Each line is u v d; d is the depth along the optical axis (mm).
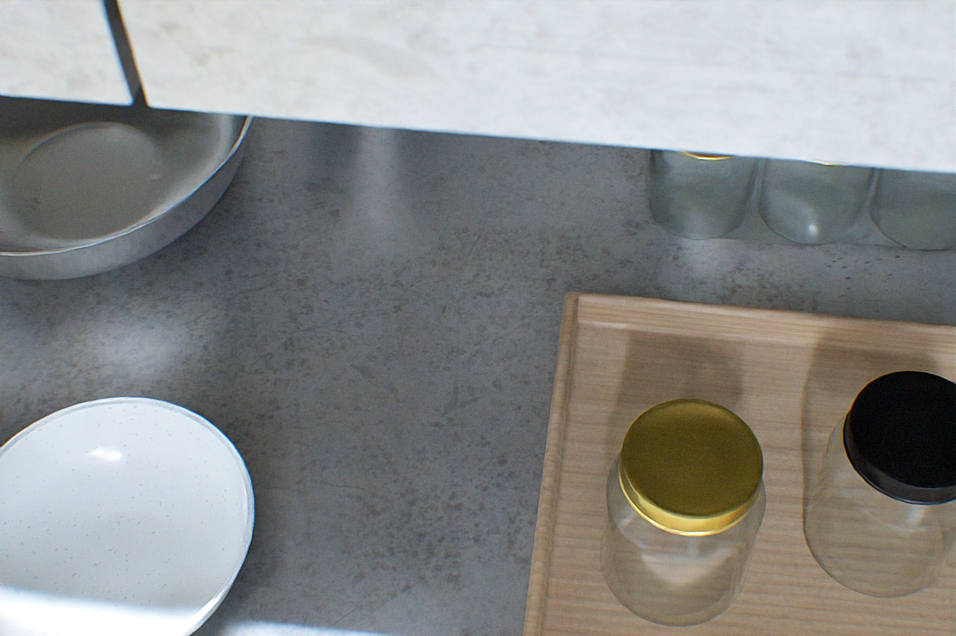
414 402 823
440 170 931
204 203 845
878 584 742
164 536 770
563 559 753
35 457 766
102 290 875
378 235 898
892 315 855
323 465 798
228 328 856
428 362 839
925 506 769
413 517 778
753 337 835
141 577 755
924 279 871
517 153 939
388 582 755
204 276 881
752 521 765
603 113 280
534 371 835
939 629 726
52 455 772
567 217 905
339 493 788
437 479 792
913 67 260
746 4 253
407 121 288
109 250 815
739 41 260
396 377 833
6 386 833
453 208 911
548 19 262
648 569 749
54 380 835
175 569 758
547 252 888
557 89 276
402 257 887
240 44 277
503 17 263
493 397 824
